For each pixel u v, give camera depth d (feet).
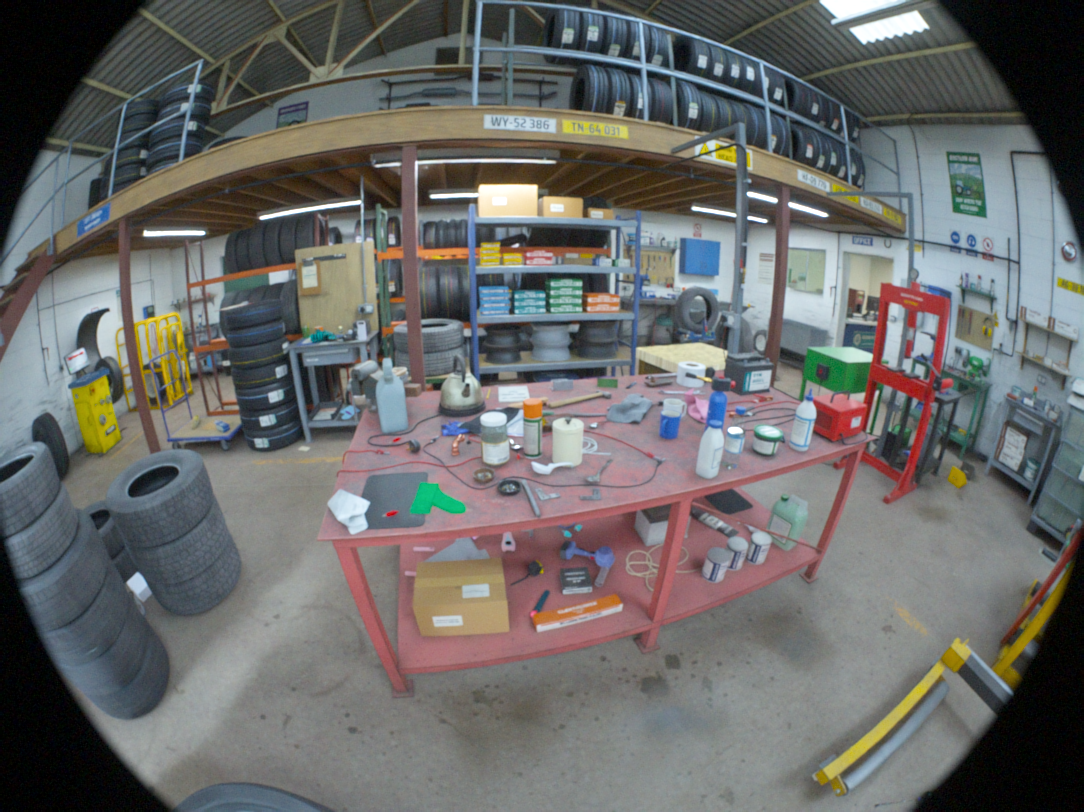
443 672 4.571
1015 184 4.615
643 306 23.498
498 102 18.029
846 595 5.185
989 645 2.424
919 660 3.191
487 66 11.129
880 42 5.867
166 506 4.049
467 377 5.803
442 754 3.332
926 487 7.731
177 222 10.881
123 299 6.919
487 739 3.611
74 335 8.240
